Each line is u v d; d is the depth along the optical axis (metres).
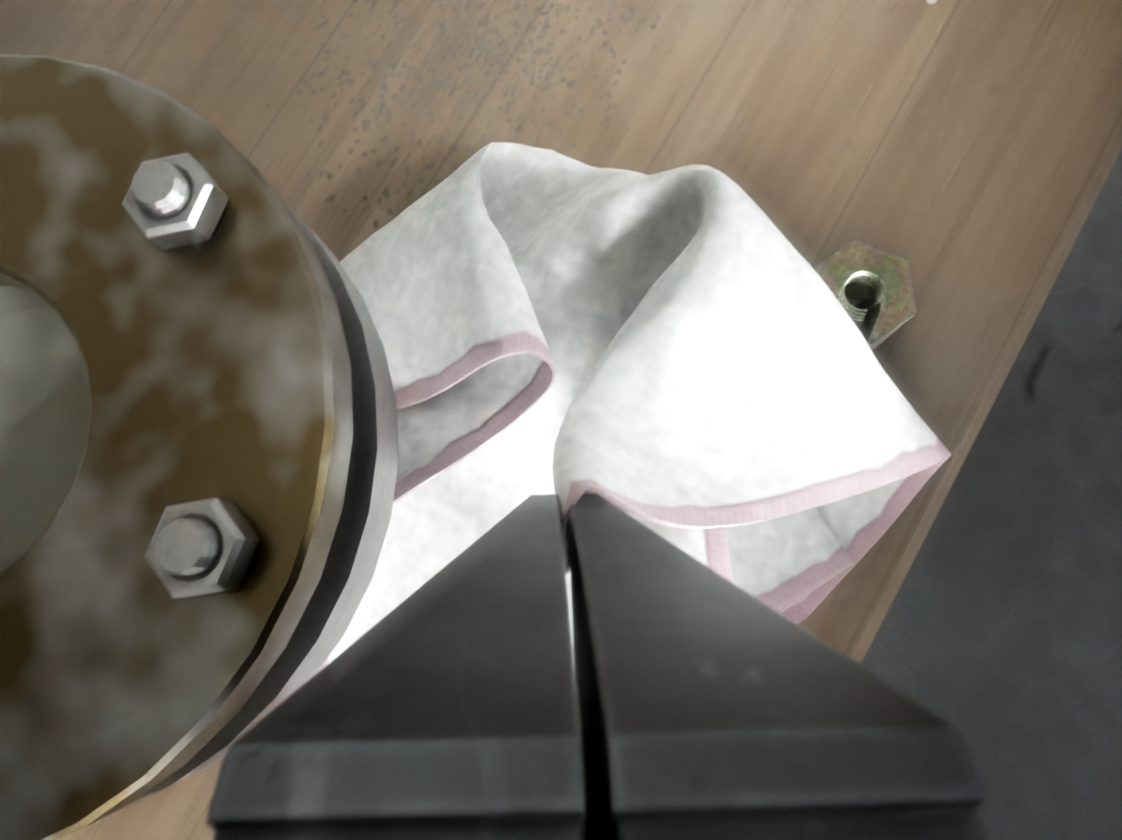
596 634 0.075
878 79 0.215
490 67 0.225
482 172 0.205
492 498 0.200
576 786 0.053
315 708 0.060
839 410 0.158
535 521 0.122
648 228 0.178
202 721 0.113
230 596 0.116
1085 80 0.211
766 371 0.157
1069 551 1.037
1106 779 0.984
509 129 0.221
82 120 0.133
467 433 0.179
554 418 0.187
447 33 0.228
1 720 0.115
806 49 0.218
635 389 0.161
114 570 0.118
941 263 0.204
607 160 0.217
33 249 0.129
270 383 0.122
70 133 0.133
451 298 0.181
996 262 0.203
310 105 0.227
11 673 0.116
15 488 0.179
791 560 0.187
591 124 0.219
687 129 0.217
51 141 0.133
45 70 0.135
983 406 0.198
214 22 0.235
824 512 0.193
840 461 0.157
